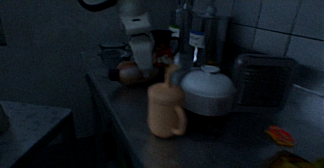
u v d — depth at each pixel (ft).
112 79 1.942
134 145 1.255
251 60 1.513
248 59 1.509
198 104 1.394
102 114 1.930
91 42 3.522
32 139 2.080
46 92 3.475
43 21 3.068
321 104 1.945
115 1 1.634
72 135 2.750
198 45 2.861
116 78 1.949
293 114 1.732
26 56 3.133
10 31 2.919
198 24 2.774
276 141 1.375
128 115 1.562
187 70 2.615
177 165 1.126
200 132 1.419
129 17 1.692
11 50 3.011
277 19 2.493
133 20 1.653
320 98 2.073
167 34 2.272
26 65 3.179
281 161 0.978
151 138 1.327
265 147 1.311
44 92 3.459
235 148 1.285
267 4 2.580
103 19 3.474
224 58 3.273
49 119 2.420
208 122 1.536
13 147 1.958
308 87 2.228
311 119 1.673
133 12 1.675
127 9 1.663
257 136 1.415
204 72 1.505
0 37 2.887
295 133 1.475
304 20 2.226
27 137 2.102
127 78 1.951
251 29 2.845
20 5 2.862
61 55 3.369
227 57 3.240
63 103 3.688
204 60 2.900
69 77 3.566
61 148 4.000
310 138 1.429
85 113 3.970
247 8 2.853
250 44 2.895
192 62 2.954
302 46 2.284
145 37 1.812
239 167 1.139
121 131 1.433
